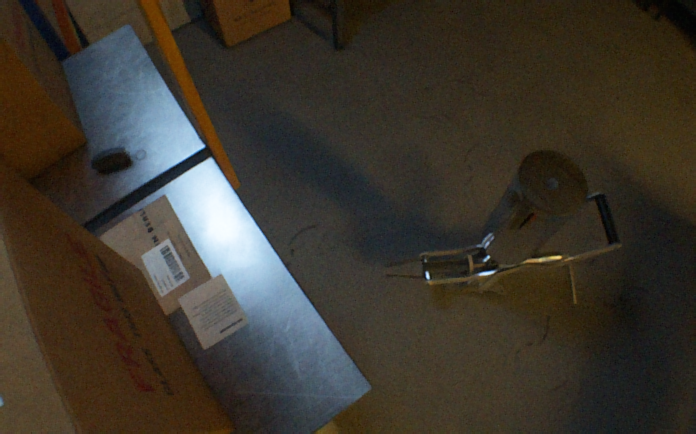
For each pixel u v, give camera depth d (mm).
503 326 1330
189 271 580
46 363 211
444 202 1530
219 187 645
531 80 1802
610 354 1275
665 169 1600
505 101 1744
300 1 2042
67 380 220
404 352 1299
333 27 1777
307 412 503
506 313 1349
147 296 524
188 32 1957
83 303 317
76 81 759
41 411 197
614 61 1881
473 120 1696
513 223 879
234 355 534
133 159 670
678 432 1139
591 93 1778
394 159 1611
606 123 1702
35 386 203
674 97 1790
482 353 1293
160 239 601
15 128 566
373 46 1885
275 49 1883
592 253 1008
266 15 1872
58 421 196
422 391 1245
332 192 1550
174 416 341
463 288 1383
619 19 2040
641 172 1592
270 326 552
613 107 1744
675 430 1144
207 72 1827
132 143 685
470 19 1982
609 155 1627
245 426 494
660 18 2076
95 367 267
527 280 1398
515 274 1408
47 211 356
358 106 1726
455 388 1247
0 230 248
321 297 1379
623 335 1301
